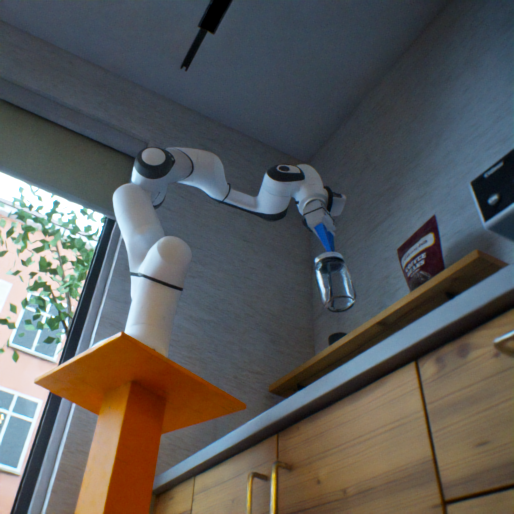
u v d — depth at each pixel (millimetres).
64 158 2306
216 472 1213
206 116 2797
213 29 2087
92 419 1592
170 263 1241
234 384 1863
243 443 1120
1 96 2345
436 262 1458
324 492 842
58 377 1129
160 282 1241
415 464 696
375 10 2252
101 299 1927
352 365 859
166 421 1198
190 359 1854
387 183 2081
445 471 649
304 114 2687
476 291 680
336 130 2703
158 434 1058
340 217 2325
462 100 1842
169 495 1415
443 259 1470
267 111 2713
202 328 1955
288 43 2428
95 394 1160
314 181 1515
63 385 1155
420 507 663
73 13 2509
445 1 2176
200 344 1909
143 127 2532
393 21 2272
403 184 1978
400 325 1450
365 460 784
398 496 702
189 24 2446
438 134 1895
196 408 1119
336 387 878
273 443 1036
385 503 718
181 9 2400
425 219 1783
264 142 2858
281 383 1809
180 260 1246
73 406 1612
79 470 1490
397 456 730
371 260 1984
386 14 2256
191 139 2624
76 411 1587
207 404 1096
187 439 1672
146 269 1271
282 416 997
